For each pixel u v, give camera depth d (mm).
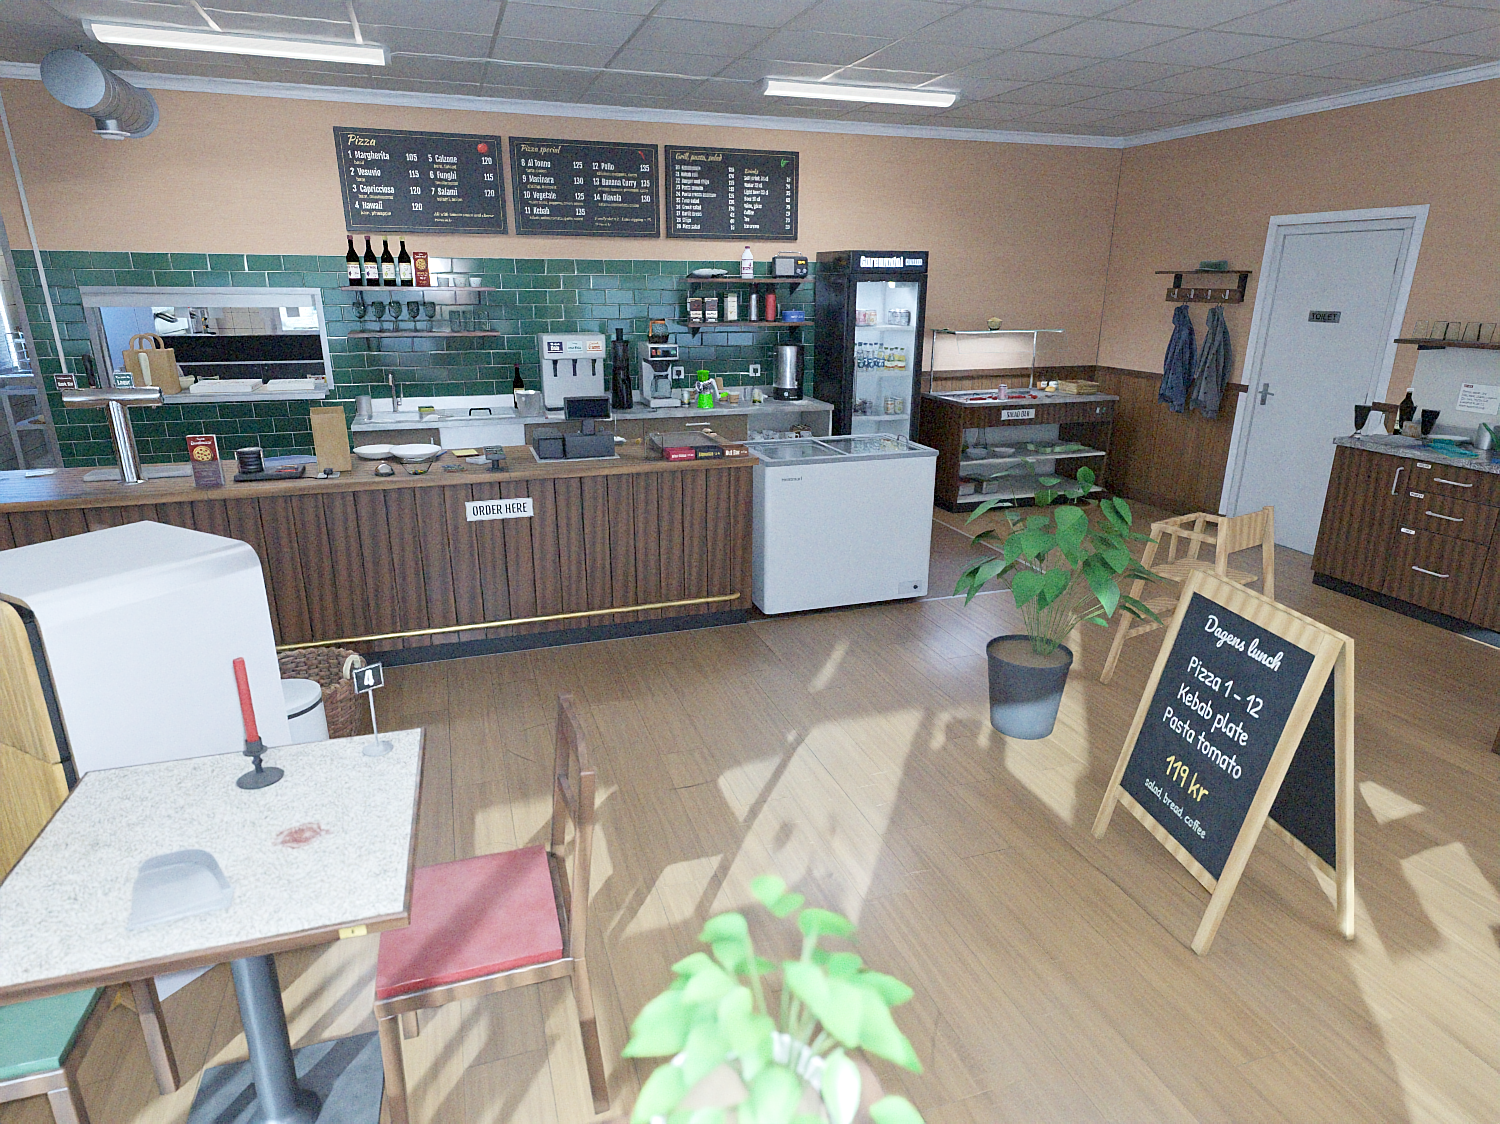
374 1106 2012
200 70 5019
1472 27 4075
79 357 5420
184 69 5001
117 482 3830
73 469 4102
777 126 6333
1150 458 7307
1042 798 3223
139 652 2136
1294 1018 2283
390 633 4111
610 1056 2155
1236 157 6291
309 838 1742
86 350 5419
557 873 2121
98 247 5295
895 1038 650
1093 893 2731
